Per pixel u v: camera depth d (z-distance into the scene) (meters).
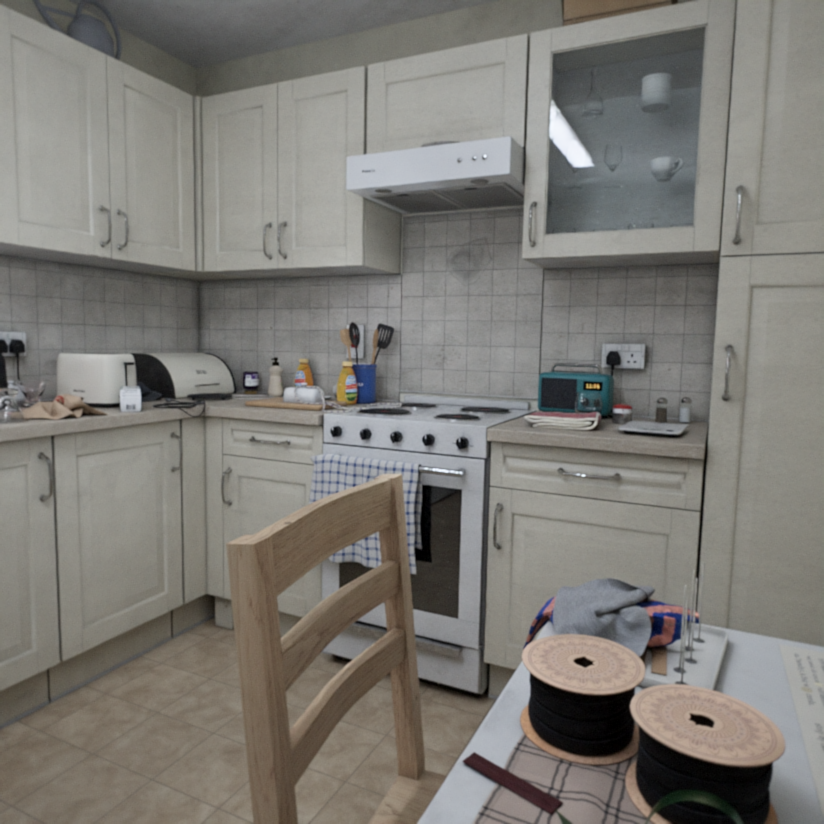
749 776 0.532
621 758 0.639
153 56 2.866
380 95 2.325
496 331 2.531
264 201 2.589
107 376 2.276
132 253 2.447
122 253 2.406
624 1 1.987
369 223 2.444
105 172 2.320
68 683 2.094
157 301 2.959
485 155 2.026
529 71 2.086
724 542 1.709
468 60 2.172
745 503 1.684
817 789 0.604
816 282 1.571
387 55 2.648
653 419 2.259
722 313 1.666
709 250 1.900
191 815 1.570
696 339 2.218
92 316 2.660
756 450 1.660
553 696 0.650
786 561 1.650
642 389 2.309
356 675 0.901
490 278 2.524
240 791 1.656
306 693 2.123
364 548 2.100
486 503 2.019
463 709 2.047
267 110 2.546
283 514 2.353
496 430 1.922
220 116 2.660
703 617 1.748
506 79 2.120
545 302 2.437
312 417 2.211
